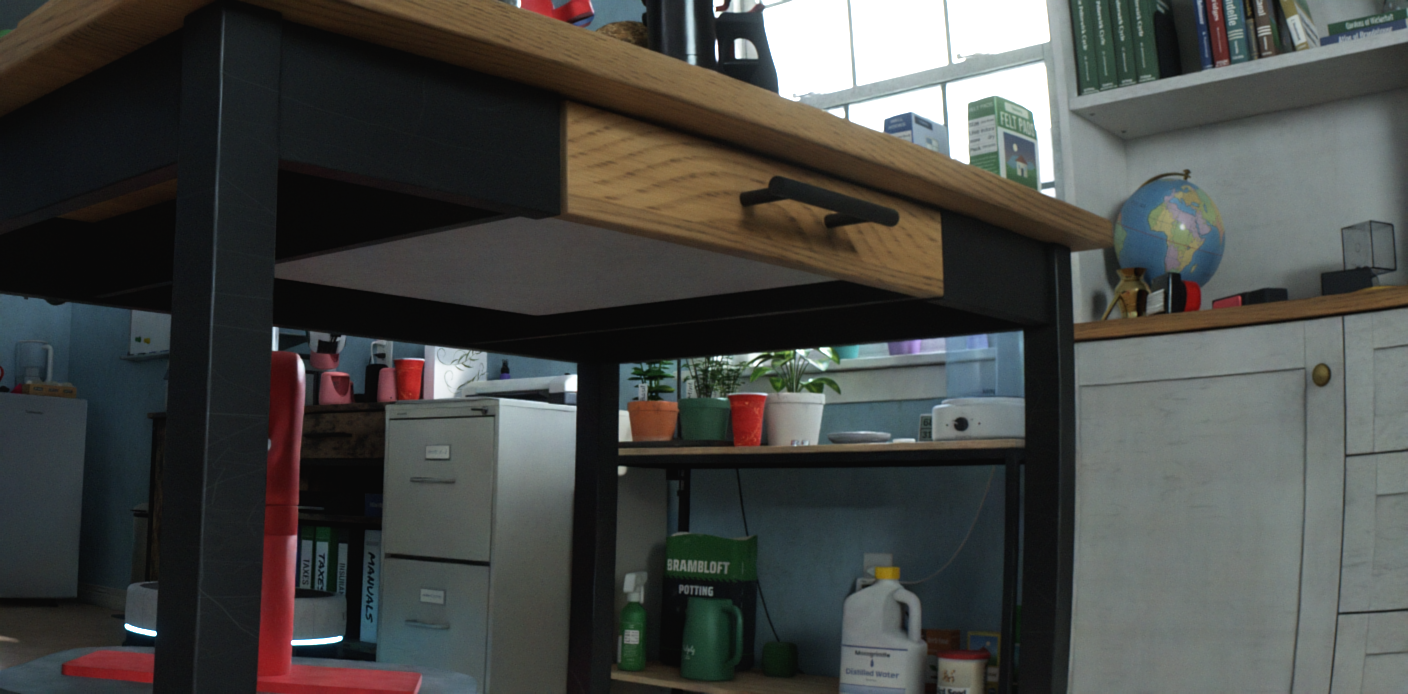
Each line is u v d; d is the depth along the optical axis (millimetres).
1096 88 2099
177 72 676
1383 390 1457
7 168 846
